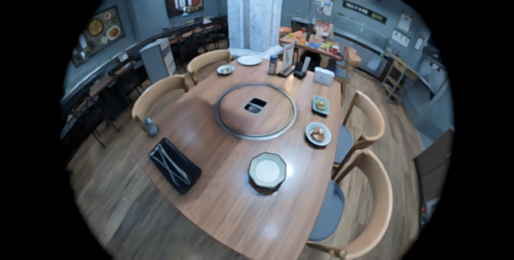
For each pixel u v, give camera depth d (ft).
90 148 3.561
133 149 1.499
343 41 8.801
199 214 1.094
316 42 5.422
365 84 8.016
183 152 1.562
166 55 5.457
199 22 10.907
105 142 3.996
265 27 3.456
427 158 2.597
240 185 1.345
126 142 4.181
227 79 2.649
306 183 1.355
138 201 2.761
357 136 4.751
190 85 6.798
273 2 3.227
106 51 5.152
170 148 1.561
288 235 0.985
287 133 1.805
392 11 4.881
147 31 7.063
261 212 1.157
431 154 2.404
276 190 1.314
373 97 6.920
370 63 8.748
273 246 0.912
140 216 2.455
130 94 6.665
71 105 1.741
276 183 1.227
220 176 1.400
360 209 2.833
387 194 1.023
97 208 1.966
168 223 2.567
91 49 3.723
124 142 4.166
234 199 1.240
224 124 1.887
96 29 3.314
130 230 2.023
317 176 1.403
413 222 1.800
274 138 1.750
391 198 0.935
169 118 1.937
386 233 2.002
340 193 2.029
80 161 2.882
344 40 8.680
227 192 1.285
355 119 5.410
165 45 5.177
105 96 3.919
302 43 4.717
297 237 0.962
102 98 3.810
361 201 3.004
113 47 5.601
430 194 1.744
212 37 8.971
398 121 5.513
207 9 12.538
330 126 1.901
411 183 2.909
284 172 1.301
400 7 4.038
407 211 2.209
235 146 1.660
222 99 2.234
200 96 2.290
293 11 10.667
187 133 1.759
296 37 5.259
